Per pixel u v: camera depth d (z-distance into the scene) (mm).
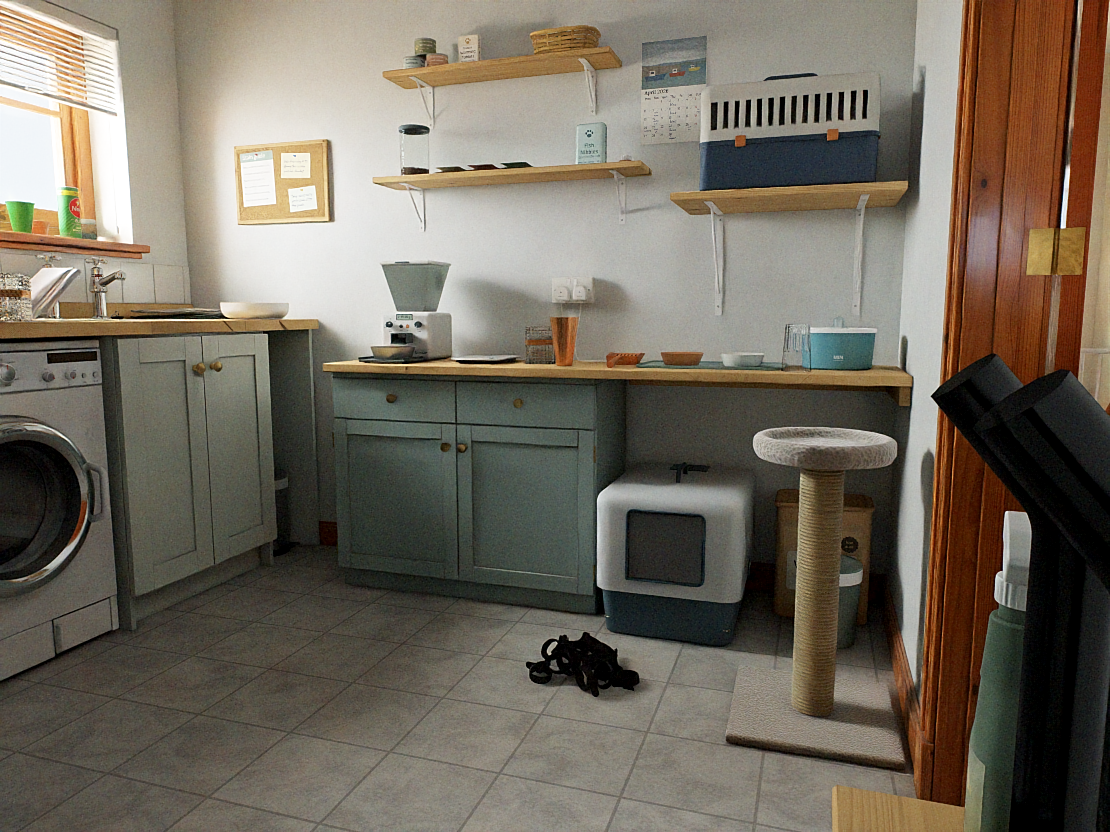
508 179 2674
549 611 2463
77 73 2923
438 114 2817
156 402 2350
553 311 2769
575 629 2322
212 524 2579
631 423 2728
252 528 2768
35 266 2607
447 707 1862
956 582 1419
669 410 2681
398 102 2860
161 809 1480
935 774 1470
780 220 2495
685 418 2667
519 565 2472
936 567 1444
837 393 2503
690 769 1608
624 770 1604
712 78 2509
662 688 1955
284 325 2879
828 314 2483
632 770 1604
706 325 2607
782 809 1477
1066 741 353
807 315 2504
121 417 2231
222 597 2588
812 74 2240
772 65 2448
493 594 2539
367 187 2941
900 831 552
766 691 1893
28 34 2582
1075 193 1292
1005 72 1302
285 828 1424
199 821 1444
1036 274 1321
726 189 2212
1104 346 4535
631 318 2684
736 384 2570
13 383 1959
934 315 1700
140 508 2299
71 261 2732
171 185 3147
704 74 2511
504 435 2428
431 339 2674
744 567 2237
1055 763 356
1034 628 360
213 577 2684
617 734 1742
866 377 2051
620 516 2216
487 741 1714
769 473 2600
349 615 2432
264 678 2012
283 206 3045
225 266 3185
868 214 2413
